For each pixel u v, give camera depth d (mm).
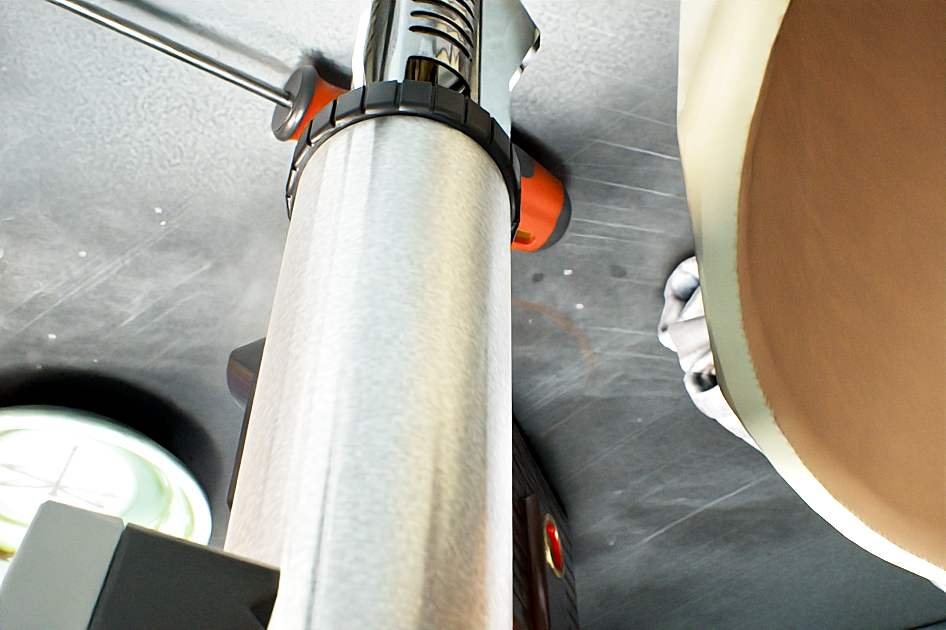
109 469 424
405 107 136
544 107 337
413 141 133
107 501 437
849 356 132
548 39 321
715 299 102
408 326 111
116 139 338
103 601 72
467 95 171
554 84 331
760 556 494
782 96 134
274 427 105
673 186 358
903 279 147
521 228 332
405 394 104
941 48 175
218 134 338
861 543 128
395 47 156
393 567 91
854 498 124
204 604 75
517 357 406
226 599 76
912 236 153
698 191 95
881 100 161
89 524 78
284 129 311
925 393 141
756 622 530
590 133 343
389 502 95
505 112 158
